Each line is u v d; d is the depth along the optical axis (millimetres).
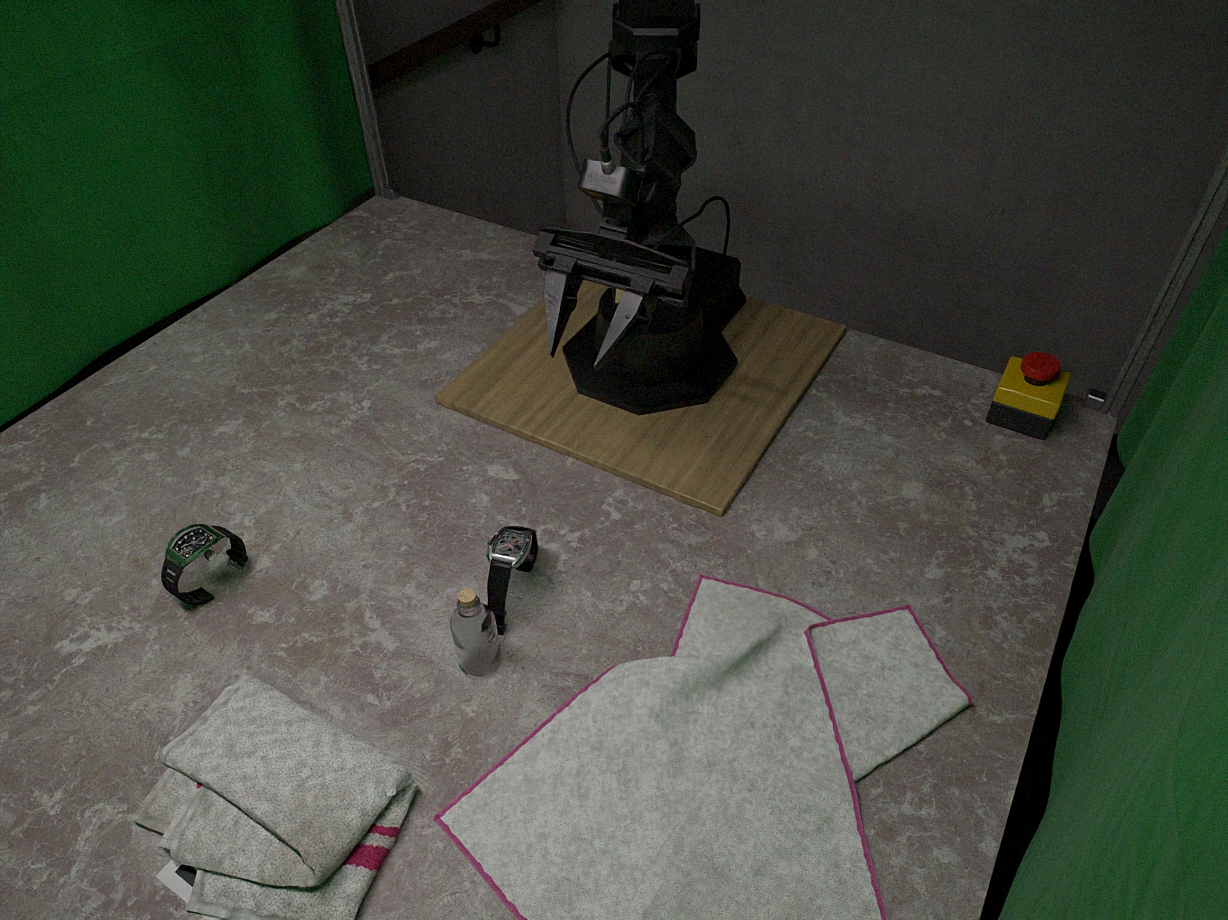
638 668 792
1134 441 973
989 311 2211
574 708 786
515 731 774
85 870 693
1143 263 1963
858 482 984
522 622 856
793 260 2400
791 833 698
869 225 2229
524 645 837
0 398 1062
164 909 672
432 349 1170
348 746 730
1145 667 580
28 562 919
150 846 706
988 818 712
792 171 2243
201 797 716
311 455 1028
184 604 878
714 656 789
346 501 975
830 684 797
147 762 758
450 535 937
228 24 1154
